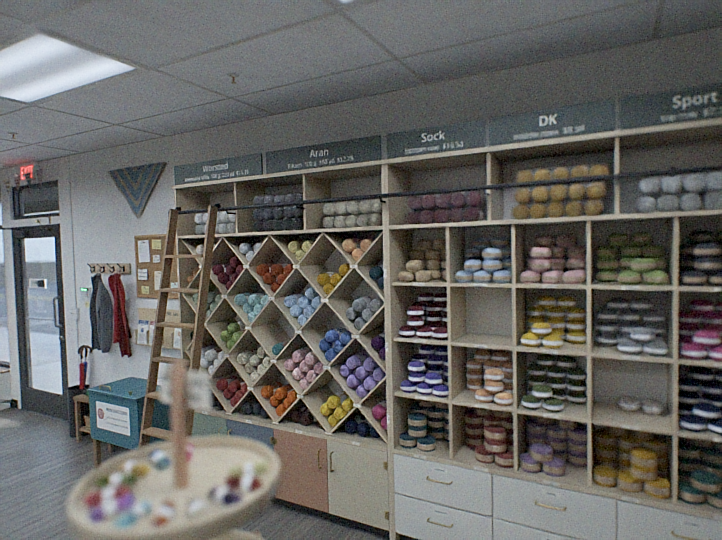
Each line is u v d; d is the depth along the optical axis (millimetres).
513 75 2749
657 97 2112
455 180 2933
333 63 2627
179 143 4104
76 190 4861
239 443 1564
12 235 5507
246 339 3514
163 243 4247
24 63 2512
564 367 2584
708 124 2017
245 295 3497
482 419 2845
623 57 2481
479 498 2602
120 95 3073
